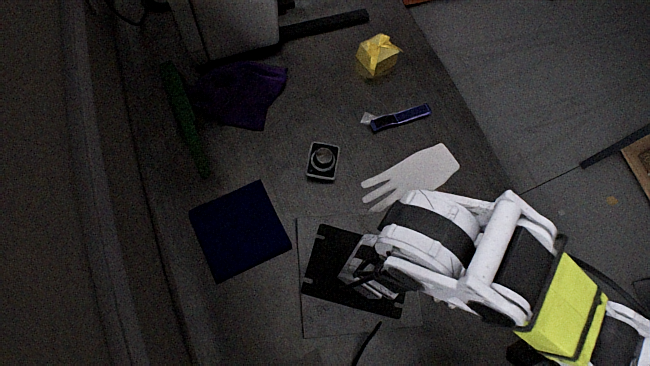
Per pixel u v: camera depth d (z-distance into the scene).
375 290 0.444
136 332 0.322
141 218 0.515
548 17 2.105
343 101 0.745
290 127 0.710
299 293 0.598
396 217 0.290
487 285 0.216
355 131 0.723
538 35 2.026
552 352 0.253
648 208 1.678
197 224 0.607
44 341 0.213
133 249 0.442
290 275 0.607
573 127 1.800
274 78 0.737
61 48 0.397
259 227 0.621
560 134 1.771
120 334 0.297
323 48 0.791
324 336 0.565
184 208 0.628
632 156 1.587
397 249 0.270
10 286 0.200
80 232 0.321
